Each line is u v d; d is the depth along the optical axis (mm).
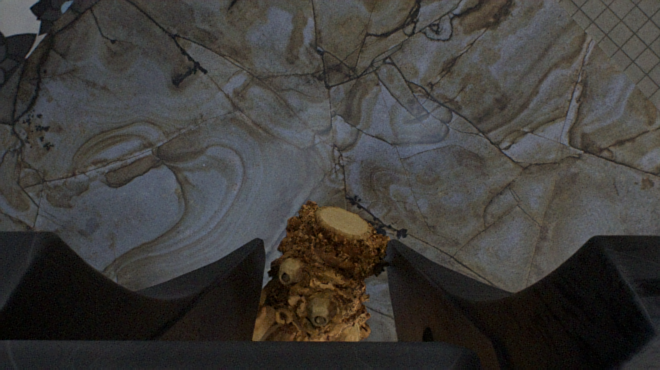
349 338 150
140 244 378
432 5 335
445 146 348
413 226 359
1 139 374
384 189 356
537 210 350
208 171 365
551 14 330
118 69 358
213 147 362
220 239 372
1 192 380
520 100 340
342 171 357
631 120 336
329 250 136
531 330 55
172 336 71
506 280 360
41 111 368
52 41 359
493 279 360
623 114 336
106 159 370
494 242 356
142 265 380
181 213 371
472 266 360
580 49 332
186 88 357
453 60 339
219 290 97
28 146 373
